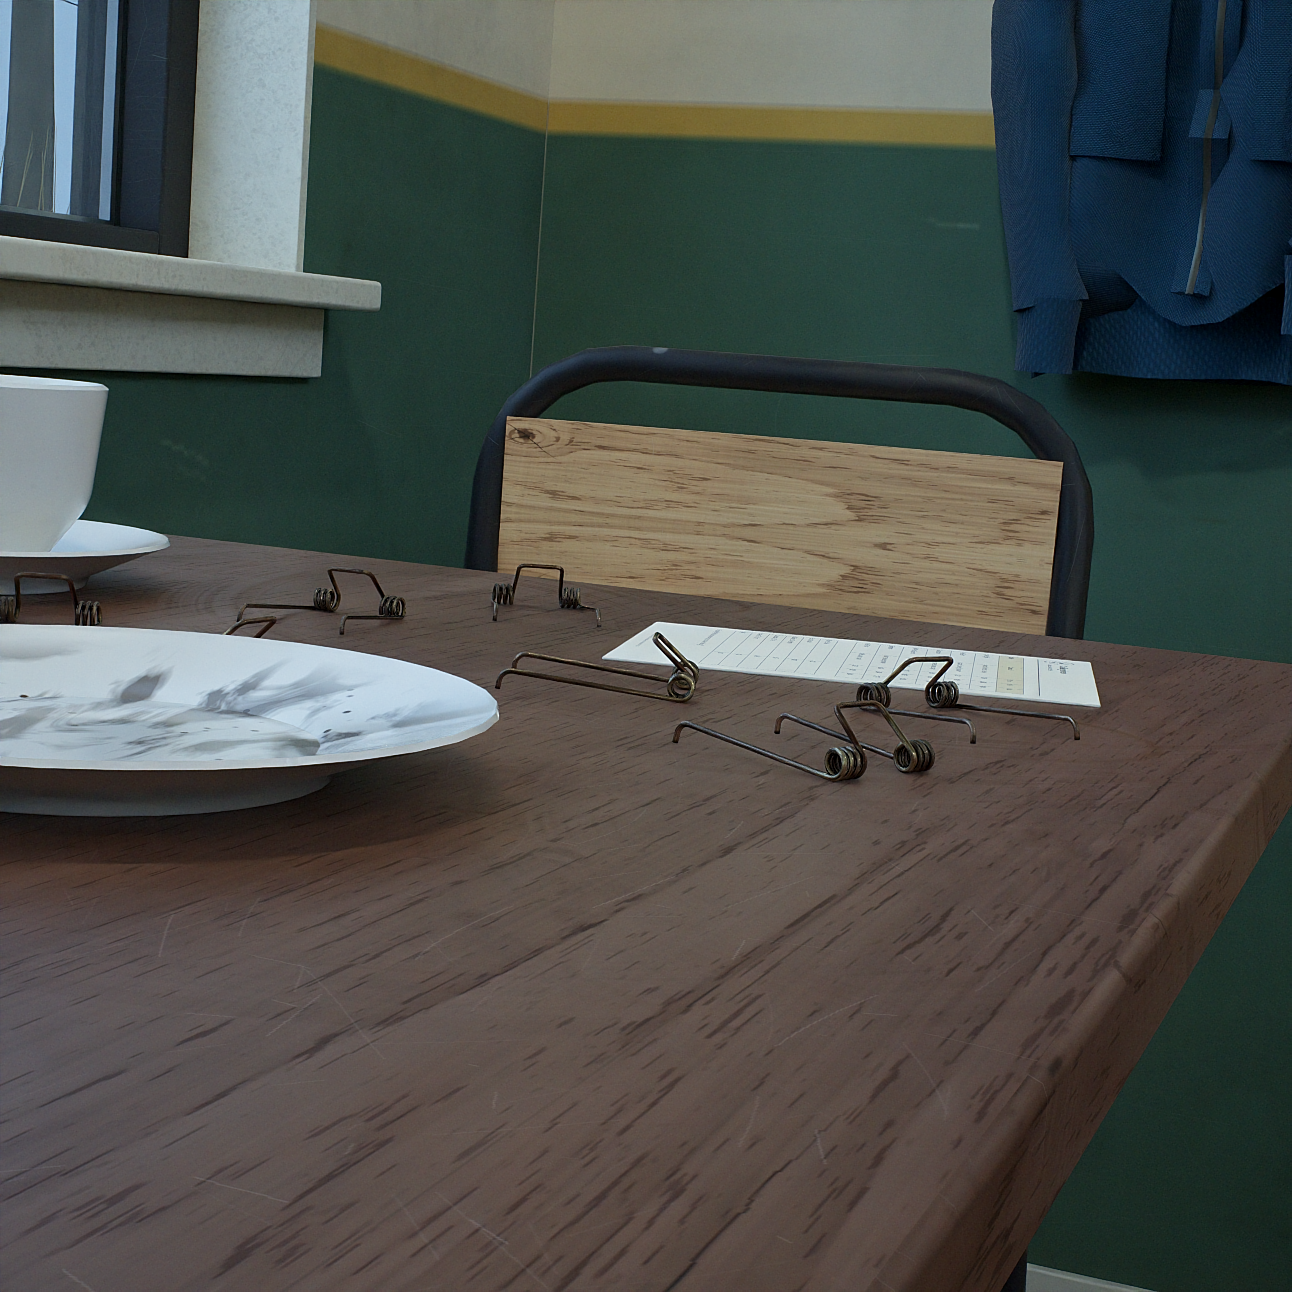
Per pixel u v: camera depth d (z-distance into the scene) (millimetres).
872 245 1813
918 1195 250
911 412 1814
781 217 1840
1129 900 402
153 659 523
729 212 1857
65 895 352
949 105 1778
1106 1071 345
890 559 1302
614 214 1896
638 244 1890
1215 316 1612
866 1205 246
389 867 386
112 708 489
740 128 1846
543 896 374
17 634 526
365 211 1636
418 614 745
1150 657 776
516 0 1828
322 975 318
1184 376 1660
